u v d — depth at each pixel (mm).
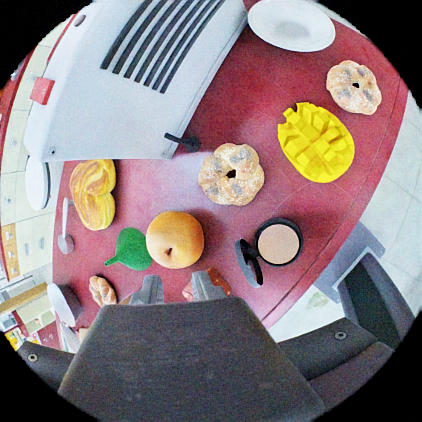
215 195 308
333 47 212
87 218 385
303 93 254
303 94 255
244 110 292
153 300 107
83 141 171
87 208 376
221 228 339
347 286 782
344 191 261
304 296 1212
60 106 124
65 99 124
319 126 237
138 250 381
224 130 308
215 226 342
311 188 279
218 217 337
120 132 209
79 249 491
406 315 323
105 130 188
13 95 688
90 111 157
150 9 120
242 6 204
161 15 135
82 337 304
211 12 174
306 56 236
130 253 374
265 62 262
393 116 201
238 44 268
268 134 287
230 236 336
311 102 253
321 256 289
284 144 269
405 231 882
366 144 233
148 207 381
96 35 104
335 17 730
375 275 623
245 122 295
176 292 396
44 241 1635
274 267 319
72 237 495
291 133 262
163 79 211
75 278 533
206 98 307
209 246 352
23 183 1150
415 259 855
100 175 370
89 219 385
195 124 322
